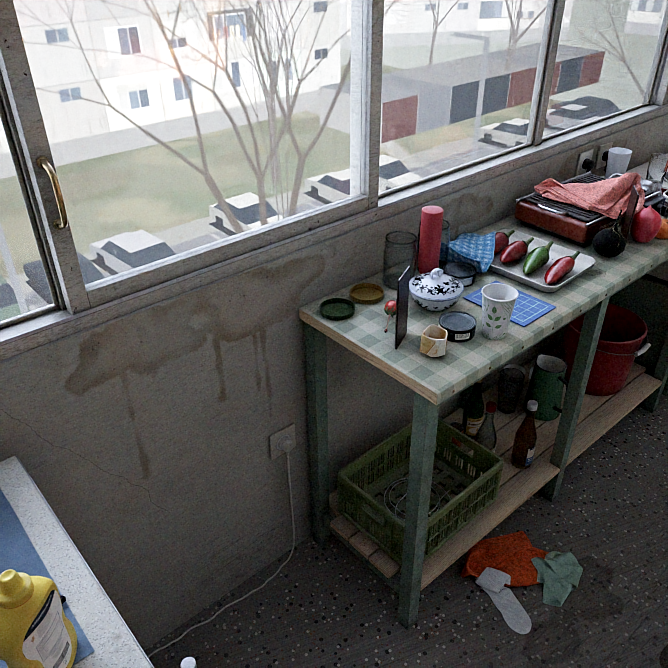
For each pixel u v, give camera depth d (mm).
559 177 2171
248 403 1612
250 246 1430
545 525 2088
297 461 1849
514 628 1786
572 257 1699
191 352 1422
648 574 1931
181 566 1700
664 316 2428
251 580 1922
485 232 1937
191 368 1441
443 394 1303
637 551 2001
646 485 2231
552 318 1525
